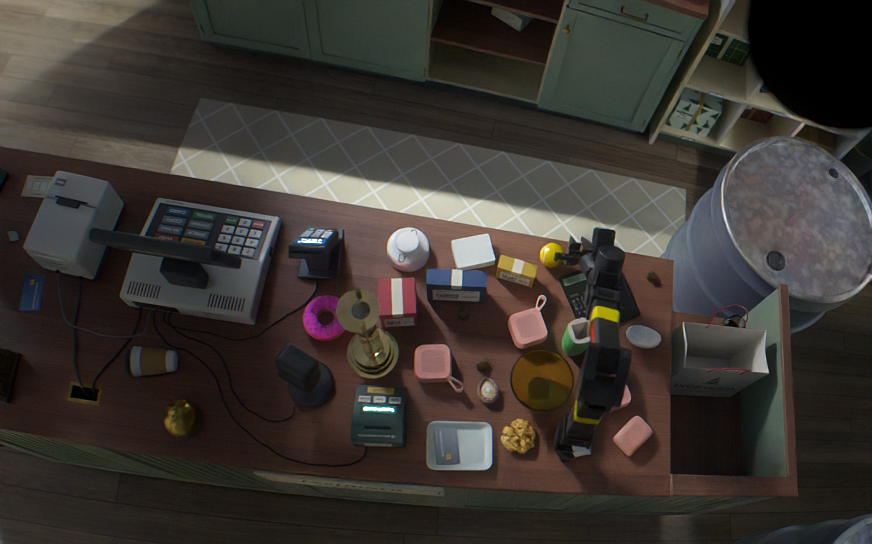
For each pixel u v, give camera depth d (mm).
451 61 2389
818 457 2866
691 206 2953
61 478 1225
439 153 2348
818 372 3026
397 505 1874
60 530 1179
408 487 1333
